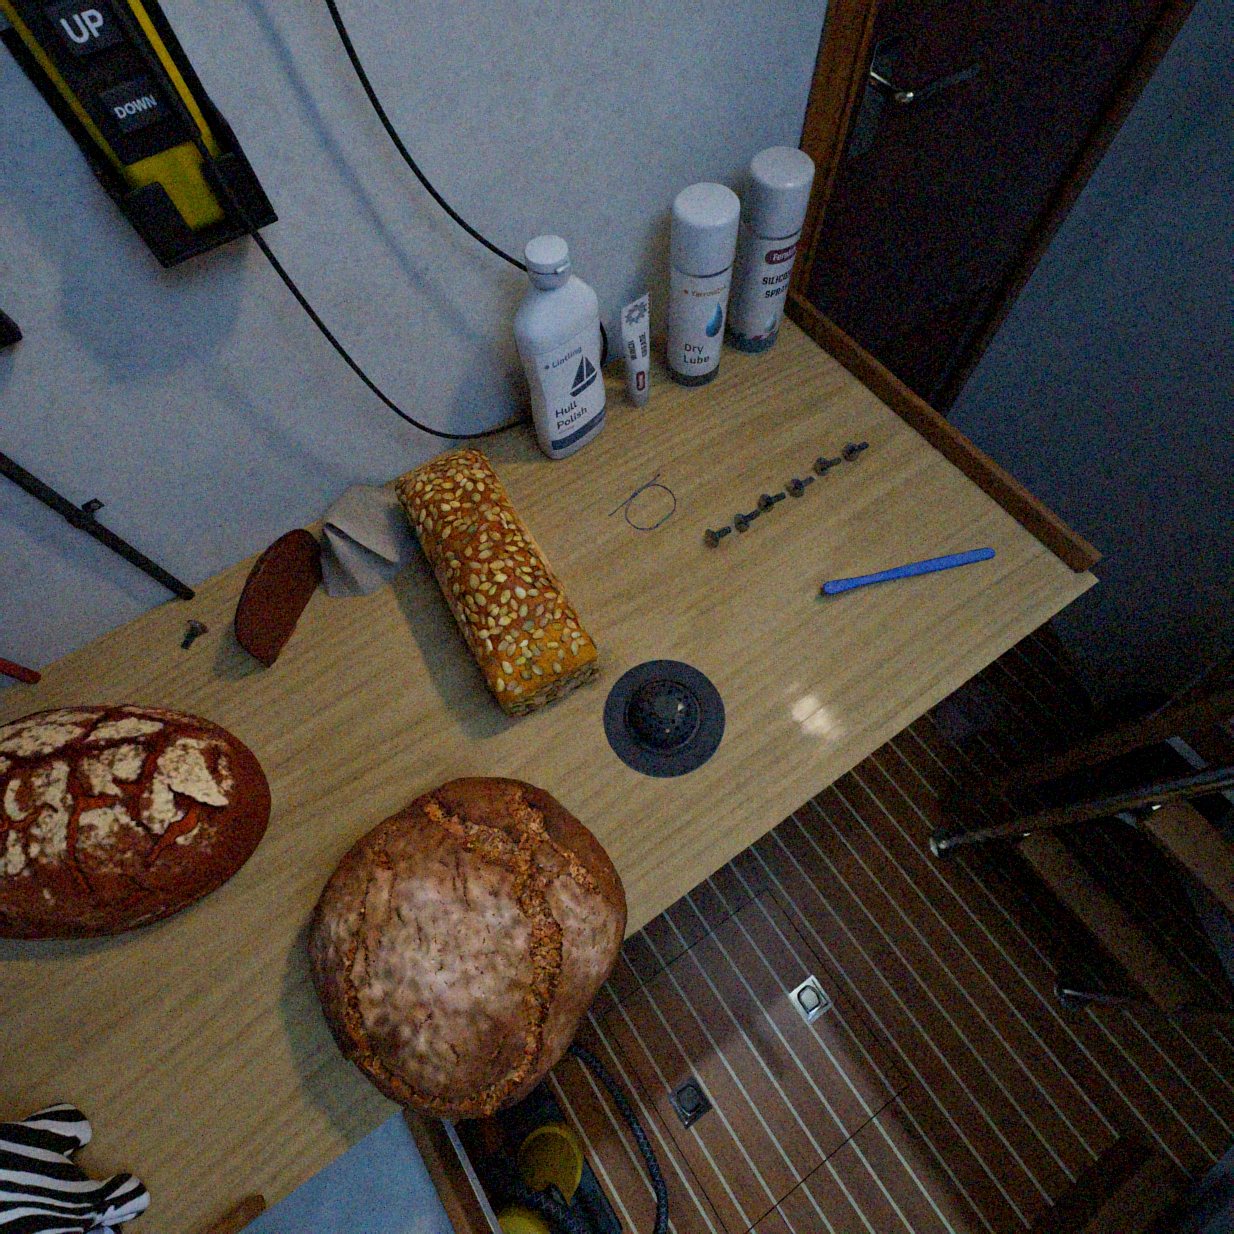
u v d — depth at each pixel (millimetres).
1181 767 1226
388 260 541
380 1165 641
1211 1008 903
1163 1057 1169
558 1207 816
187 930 548
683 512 699
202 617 667
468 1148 1149
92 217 412
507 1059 417
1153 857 1303
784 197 613
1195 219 1268
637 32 517
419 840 473
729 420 747
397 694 626
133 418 520
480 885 448
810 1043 1196
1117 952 975
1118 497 1389
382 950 439
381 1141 649
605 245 656
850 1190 1108
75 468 524
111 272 439
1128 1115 1137
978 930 1261
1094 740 878
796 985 1234
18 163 375
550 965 436
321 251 506
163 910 521
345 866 486
